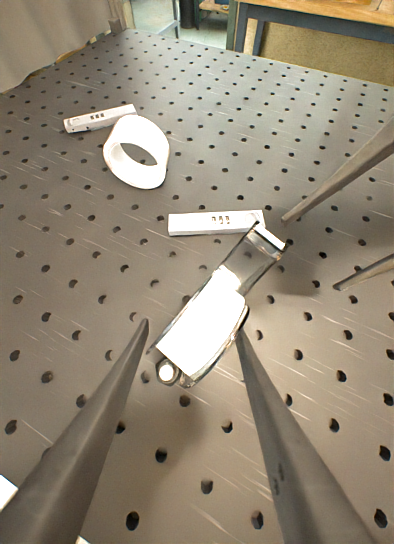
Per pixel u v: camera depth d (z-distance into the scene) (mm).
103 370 216
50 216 305
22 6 430
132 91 462
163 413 200
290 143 386
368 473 182
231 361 221
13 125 403
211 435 193
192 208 314
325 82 487
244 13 738
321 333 235
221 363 220
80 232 293
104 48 559
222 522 168
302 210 110
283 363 221
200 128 404
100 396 69
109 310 244
